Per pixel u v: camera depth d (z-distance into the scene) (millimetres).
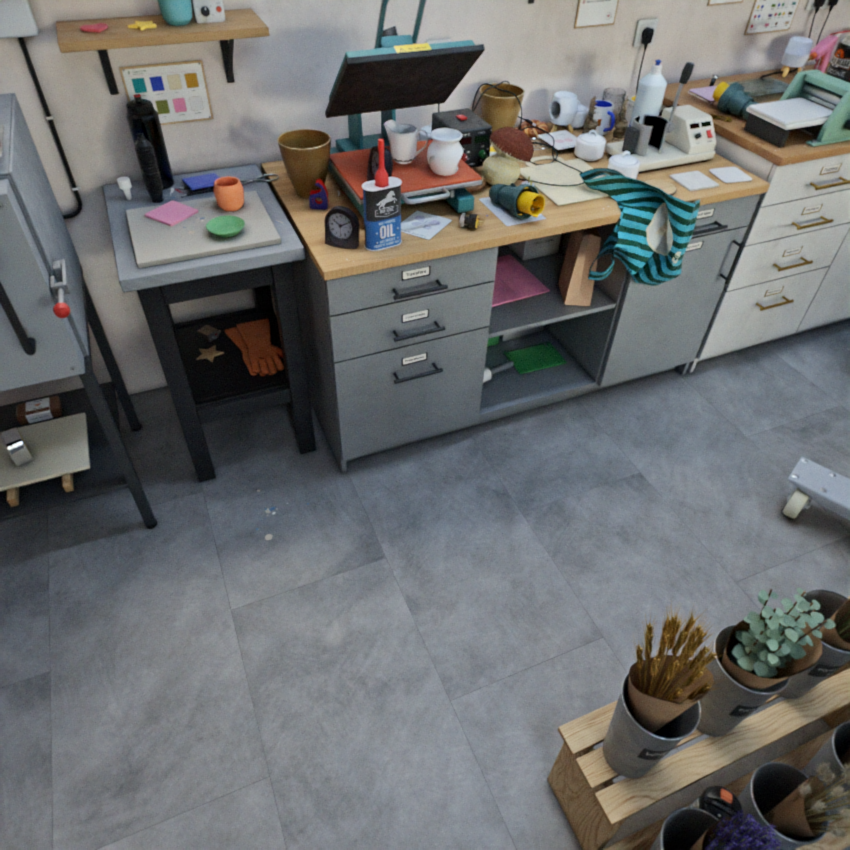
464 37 2112
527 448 2335
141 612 1846
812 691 1389
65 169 1915
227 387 2081
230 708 1661
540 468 2268
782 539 2075
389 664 1753
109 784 1532
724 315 2461
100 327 2047
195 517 2085
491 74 2227
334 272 1664
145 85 1852
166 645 1777
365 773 1560
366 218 1672
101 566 1950
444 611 1868
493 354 2558
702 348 2556
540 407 2490
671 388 2586
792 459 2325
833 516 2146
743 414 2488
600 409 2490
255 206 1860
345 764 1573
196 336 2267
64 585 1902
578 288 2166
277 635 1805
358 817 1494
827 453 2350
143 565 1955
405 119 2212
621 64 2394
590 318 2378
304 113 2072
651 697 1031
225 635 1802
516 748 1608
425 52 1600
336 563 1974
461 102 2250
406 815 1499
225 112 1981
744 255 2277
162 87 1871
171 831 1467
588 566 1987
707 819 1178
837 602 1291
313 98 2053
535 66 2270
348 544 2024
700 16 2393
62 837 1455
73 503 2115
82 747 1588
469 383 2155
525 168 2105
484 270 1869
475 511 2127
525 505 2150
